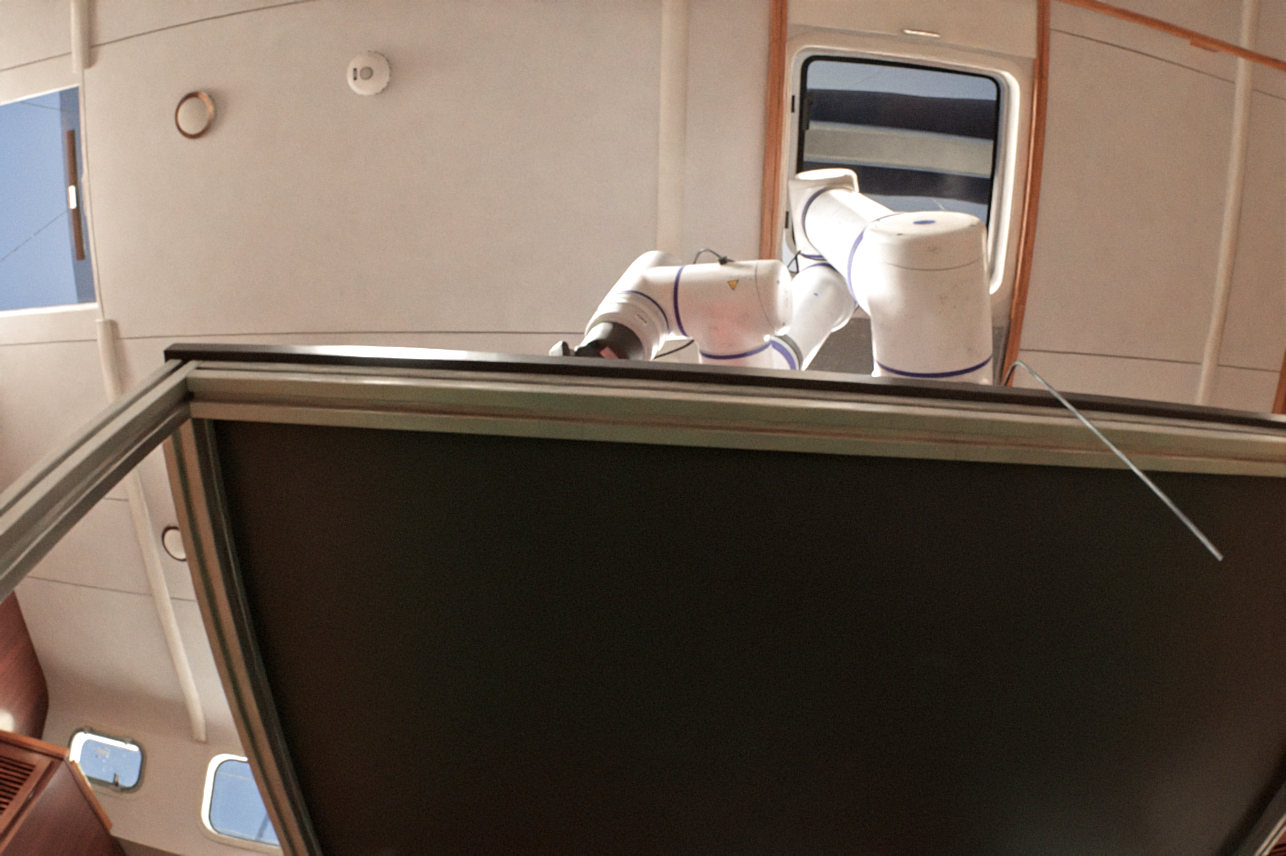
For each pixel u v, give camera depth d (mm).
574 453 833
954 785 1048
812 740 1000
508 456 835
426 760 1022
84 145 1746
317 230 1873
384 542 879
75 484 561
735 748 1005
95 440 602
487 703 975
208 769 2392
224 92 1717
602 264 1914
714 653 939
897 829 1086
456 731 997
